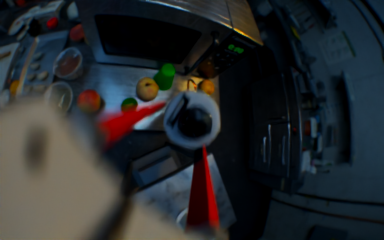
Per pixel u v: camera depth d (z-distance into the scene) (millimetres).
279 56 1824
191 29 280
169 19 246
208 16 241
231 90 1828
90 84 394
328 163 911
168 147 1172
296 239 1019
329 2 590
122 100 437
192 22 256
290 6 1340
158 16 234
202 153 131
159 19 243
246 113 1895
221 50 362
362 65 481
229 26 263
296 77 1078
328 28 835
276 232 1433
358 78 590
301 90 1033
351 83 648
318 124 1031
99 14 194
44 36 280
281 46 1753
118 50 353
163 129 484
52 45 317
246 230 1688
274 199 1666
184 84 541
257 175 1620
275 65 1875
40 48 285
